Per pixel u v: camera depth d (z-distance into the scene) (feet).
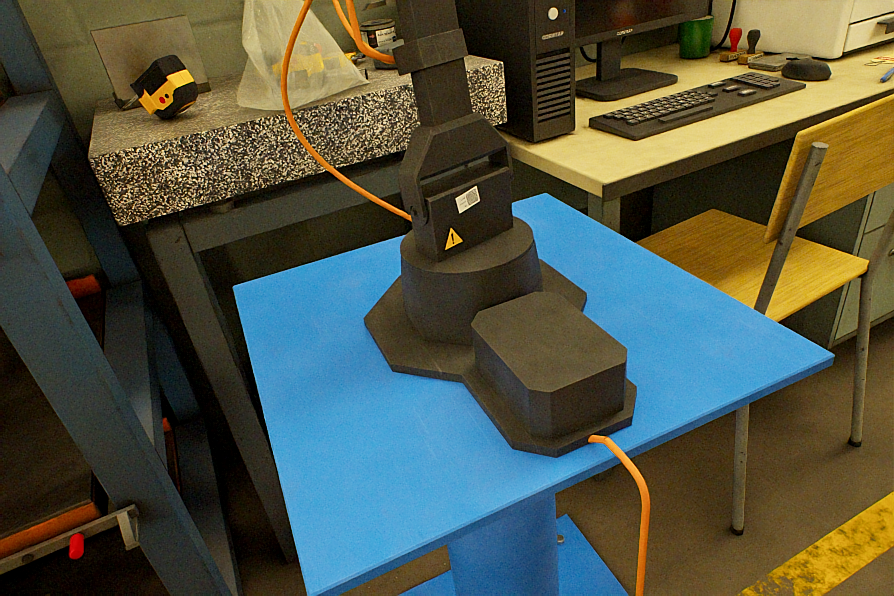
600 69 4.581
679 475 4.413
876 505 4.017
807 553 3.791
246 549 4.330
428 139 1.535
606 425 1.388
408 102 3.041
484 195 1.682
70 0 3.591
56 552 3.875
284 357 1.834
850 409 4.757
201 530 3.896
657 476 4.429
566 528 4.103
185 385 4.698
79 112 3.848
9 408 3.063
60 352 2.145
